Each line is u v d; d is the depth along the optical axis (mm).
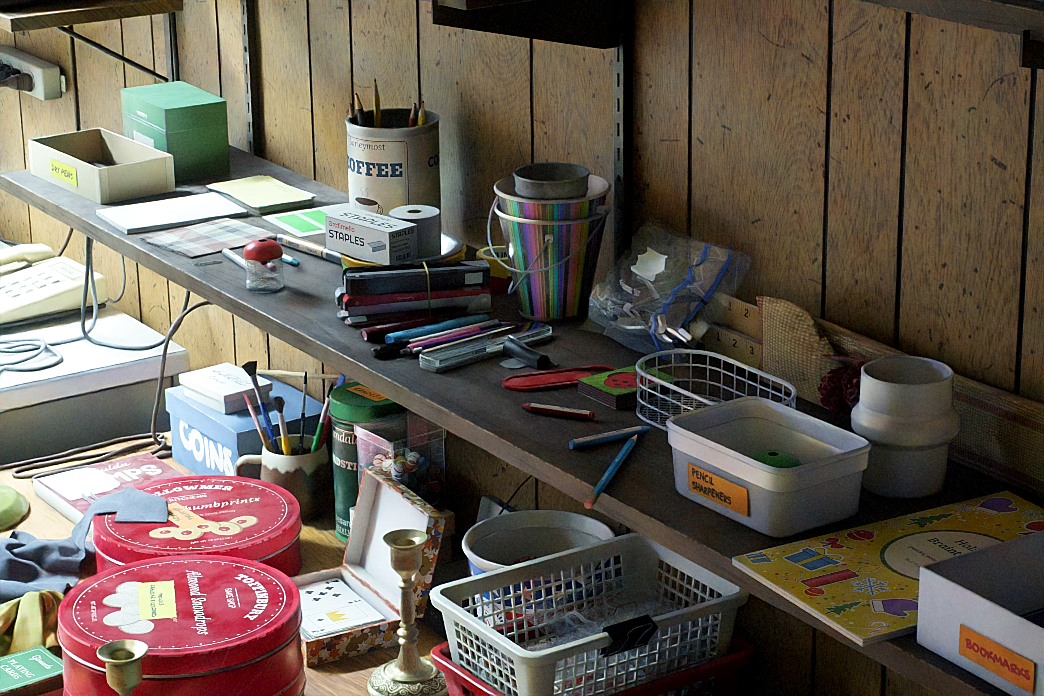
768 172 2257
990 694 1644
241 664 2335
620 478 2028
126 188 2897
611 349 2349
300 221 2797
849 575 1819
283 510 2834
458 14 2283
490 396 2225
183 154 2980
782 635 2376
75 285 3470
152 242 2714
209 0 3172
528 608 2501
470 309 2444
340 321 2443
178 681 2318
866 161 2138
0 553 2819
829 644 2315
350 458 2877
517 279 2430
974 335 2063
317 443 2956
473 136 2684
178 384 3357
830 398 2117
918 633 1717
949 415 1962
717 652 2347
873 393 1956
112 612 2402
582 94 2490
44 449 3267
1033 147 1963
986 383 2062
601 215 2398
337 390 2906
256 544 2744
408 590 2512
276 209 2849
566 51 2499
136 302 3564
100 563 2793
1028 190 1980
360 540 2777
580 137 2507
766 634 2398
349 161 2678
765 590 1835
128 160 3019
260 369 3206
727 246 2332
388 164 2644
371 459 2872
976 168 2023
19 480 3126
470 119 2682
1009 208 1999
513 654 2218
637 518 1964
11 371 3261
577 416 2162
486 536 2602
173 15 3254
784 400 2205
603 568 2450
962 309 2070
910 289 2121
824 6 2146
